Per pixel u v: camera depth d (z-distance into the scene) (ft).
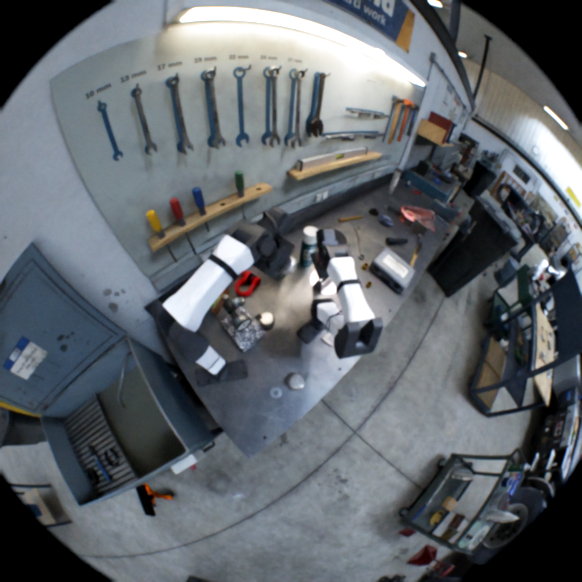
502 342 5.500
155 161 1.330
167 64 0.682
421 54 1.612
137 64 0.520
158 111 0.995
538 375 2.016
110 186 1.159
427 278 7.034
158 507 2.515
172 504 2.696
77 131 0.594
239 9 0.382
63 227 1.020
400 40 1.220
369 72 1.745
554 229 9.360
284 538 2.456
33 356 1.034
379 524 2.541
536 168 8.127
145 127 0.970
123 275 1.919
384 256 3.112
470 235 4.845
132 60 0.459
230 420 1.966
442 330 5.827
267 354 2.422
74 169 0.817
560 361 1.268
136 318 2.484
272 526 2.695
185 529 2.256
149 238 1.820
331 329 1.902
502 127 9.306
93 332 1.768
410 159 5.596
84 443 1.585
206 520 2.593
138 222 1.620
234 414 2.008
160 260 2.147
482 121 11.340
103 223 1.368
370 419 4.397
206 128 1.421
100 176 1.024
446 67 2.184
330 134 2.498
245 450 1.788
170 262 2.376
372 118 2.711
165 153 1.343
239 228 1.214
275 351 2.448
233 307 2.192
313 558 1.957
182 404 2.449
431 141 4.292
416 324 5.933
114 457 1.651
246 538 2.382
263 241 1.209
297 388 2.121
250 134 1.778
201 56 0.780
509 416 3.675
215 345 2.437
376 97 2.294
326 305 2.184
